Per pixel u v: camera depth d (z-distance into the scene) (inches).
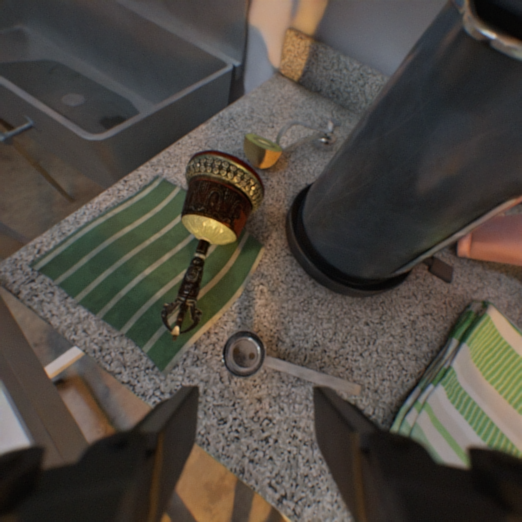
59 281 8.27
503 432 8.26
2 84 13.46
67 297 8.17
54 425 6.56
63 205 47.50
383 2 12.94
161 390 7.41
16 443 5.52
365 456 1.99
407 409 8.11
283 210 11.78
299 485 6.94
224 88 19.58
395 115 5.25
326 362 8.72
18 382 6.44
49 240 8.98
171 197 10.86
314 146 14.68
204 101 18.36
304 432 7.58
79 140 13.51
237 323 8.80
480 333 9.41
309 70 16.86
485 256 10.91
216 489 32.01
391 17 13.20
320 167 13.84
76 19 24.39
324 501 6.87
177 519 30.05
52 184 42.76
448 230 6.16
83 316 7.99
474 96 3.92
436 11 12.16
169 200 10.76
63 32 26.79
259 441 7.26
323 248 9.00
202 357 8.05
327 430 2.81
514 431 8.37
